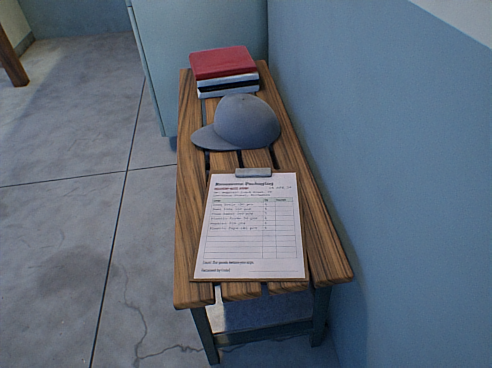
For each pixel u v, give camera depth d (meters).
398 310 0.548
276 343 1.004
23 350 1.020
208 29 1.353
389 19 0.458
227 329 0.903
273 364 0.961
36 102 2.161
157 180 1.559
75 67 2.530
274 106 1.113
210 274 0.659
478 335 0.363
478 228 0.343
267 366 0.958
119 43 2.846
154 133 1.838
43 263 1.250
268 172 0.853
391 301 0.570
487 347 0.351
